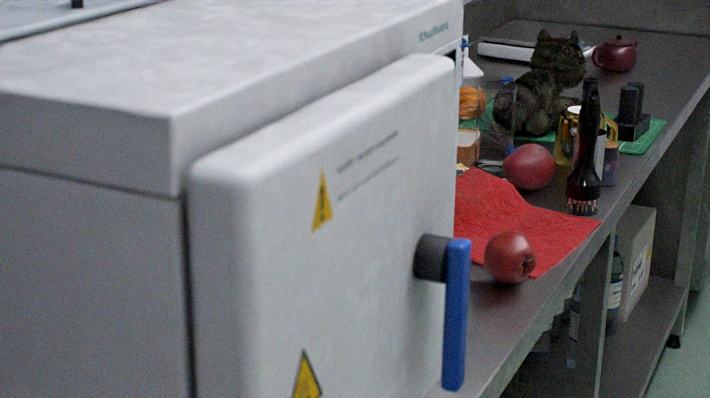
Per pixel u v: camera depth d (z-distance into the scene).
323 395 0.762
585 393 1.872
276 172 0.644
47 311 0.718
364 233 0.782
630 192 1.717
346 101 0.763
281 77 0.732
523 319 1.253
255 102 0.706
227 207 0.623
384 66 0.891
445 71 0.886
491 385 1.122
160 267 0.661
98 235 0.676
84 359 0.717
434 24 0.981
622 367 2.555
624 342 2.674
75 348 0.718
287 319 0.689
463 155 1.738
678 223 3.028
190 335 0.678
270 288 0.660
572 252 1.443
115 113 0.638
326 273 0.732
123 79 0.695
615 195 1.657
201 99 0.651
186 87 0.677
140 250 0.664
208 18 0.895
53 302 0.713
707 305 3.331
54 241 0.694
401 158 0.825
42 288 0.713
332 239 0.732
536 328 1.269
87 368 0.719
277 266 0.664
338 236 0.741
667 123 2.039
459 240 0.883
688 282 2.983
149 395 0.701
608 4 2.921
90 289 0.694
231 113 0.680
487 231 1.497
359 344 0.808
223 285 0.643
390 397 0.889
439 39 0.999
